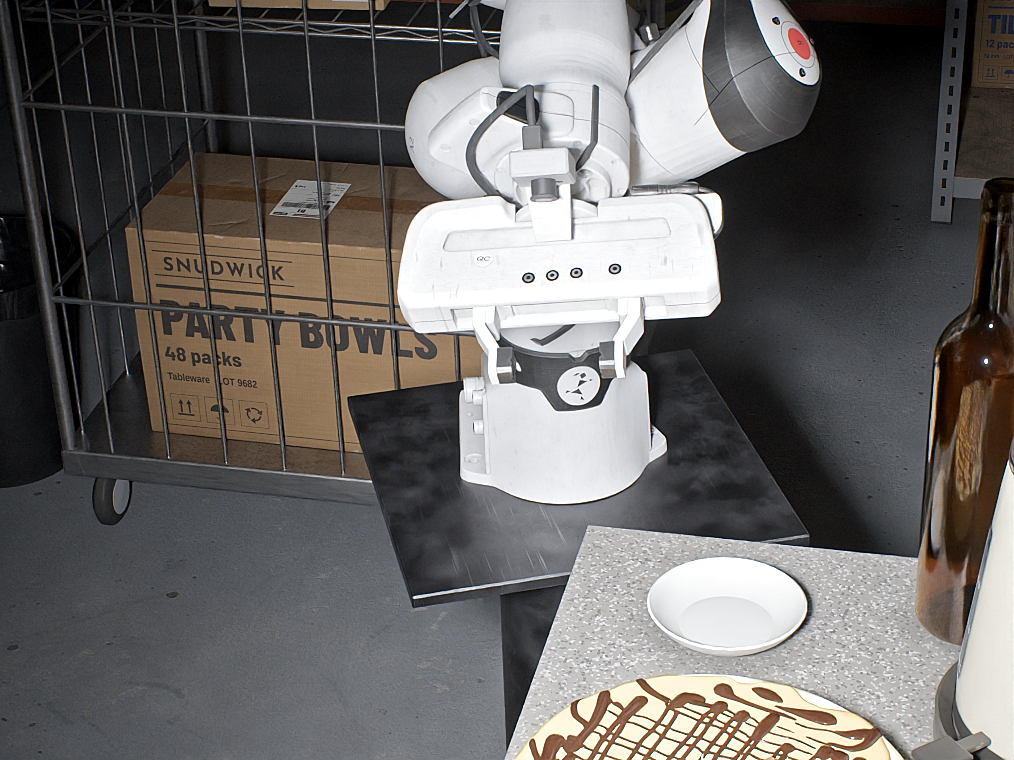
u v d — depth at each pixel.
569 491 1.814
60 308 3.284
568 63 1.363
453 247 1.334
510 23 1.402
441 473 1.867
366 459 1.899
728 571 1.500
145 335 3.105
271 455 3.120
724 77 1.371
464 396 1.906
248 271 3.007
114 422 3.219
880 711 1.382
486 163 1.351
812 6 4.939
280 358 3.066
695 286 1.287
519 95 1.287
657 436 1.892
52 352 3.069
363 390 3.058
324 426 3.108
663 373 2.011
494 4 1.703
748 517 1.790
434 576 1.729
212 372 3.109
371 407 1.973
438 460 1.887
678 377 2.003
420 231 1.334
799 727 1.310
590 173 1.347
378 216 3.030
